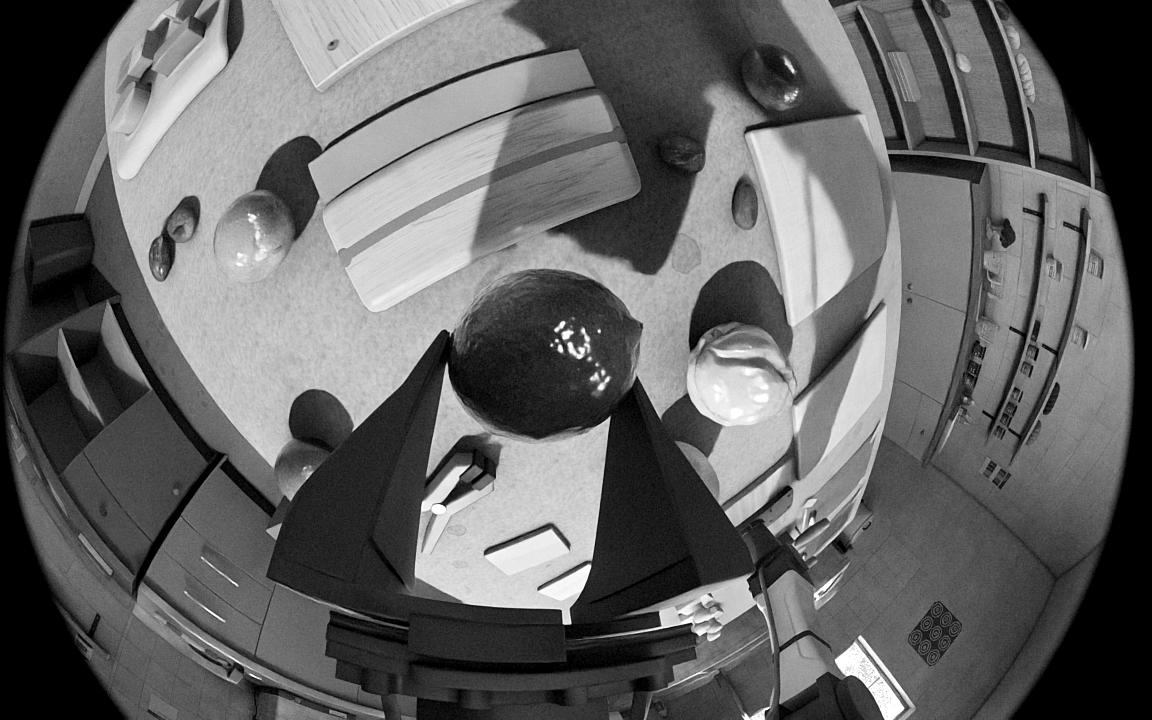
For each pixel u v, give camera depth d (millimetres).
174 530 472
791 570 288
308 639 773
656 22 151
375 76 131
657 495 84
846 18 521
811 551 709
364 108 140
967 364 802
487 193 165
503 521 300
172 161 83
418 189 154
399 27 111
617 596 92
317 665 704
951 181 498
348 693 709
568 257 217
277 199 122
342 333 196
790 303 272
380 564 57
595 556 112
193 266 131
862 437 486
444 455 254
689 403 297
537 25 141
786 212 230
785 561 307
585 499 313
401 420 70
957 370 822
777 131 197
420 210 159
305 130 131
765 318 283
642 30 154
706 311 262
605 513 111
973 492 1013
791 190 222
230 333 164
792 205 229
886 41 421
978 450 971
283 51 92
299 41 88
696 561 64
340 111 135
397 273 170
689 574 64
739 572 64
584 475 299
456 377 91
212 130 94
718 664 1502
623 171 178
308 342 190
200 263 133
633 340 91
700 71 176
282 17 69
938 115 495
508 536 311
